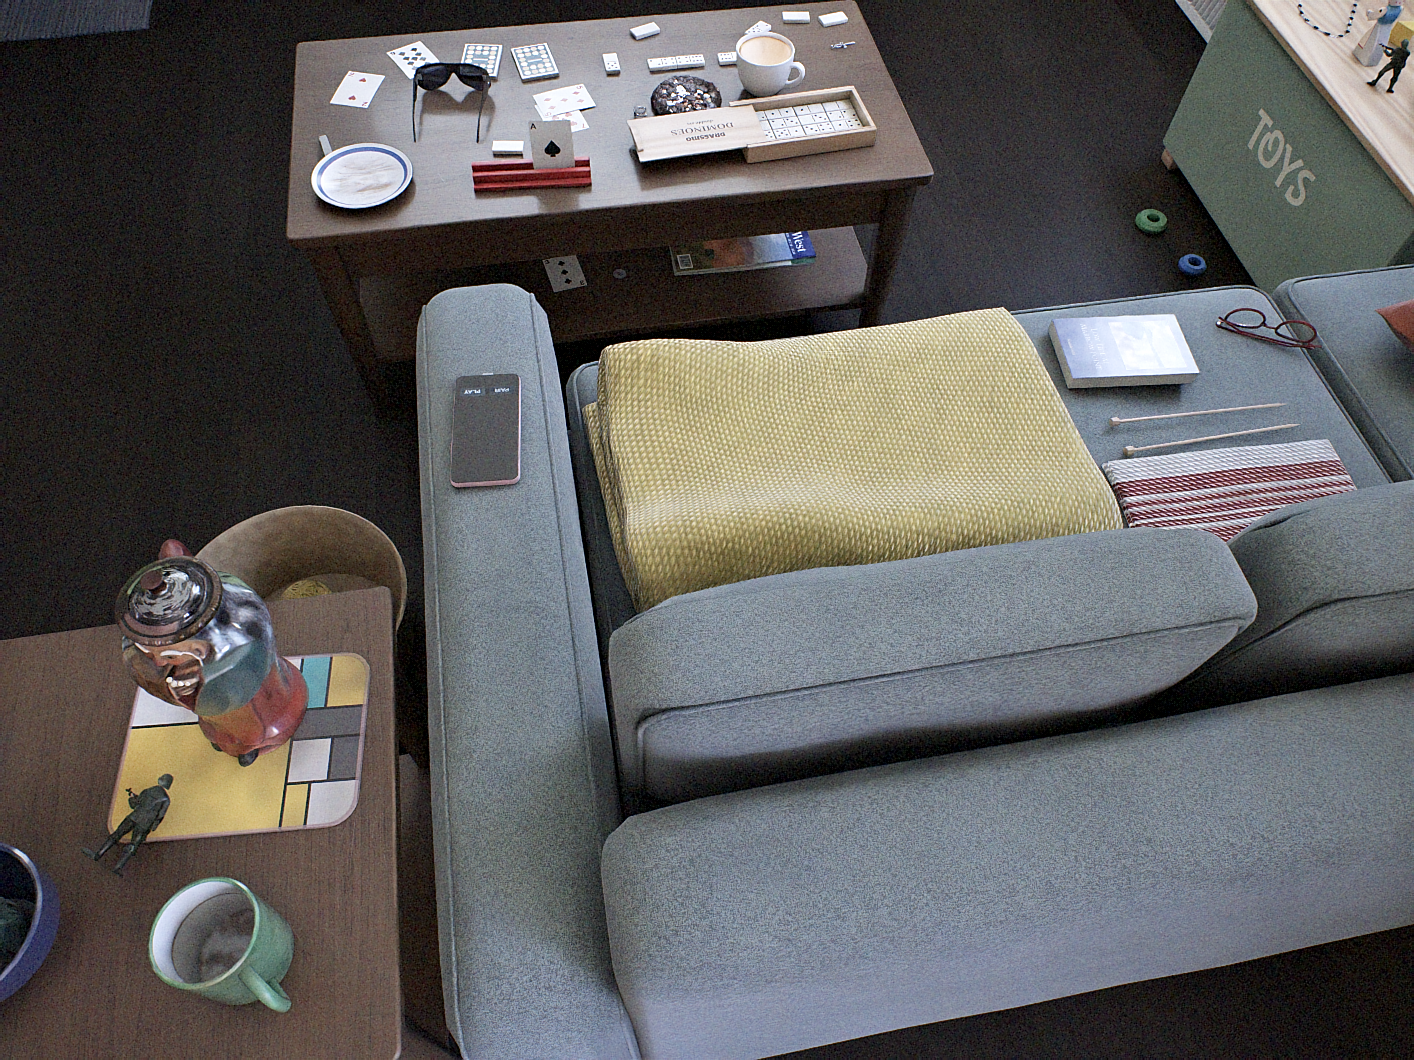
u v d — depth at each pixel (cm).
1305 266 193.8
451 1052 116.9
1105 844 74.2
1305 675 92.7
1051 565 79.3
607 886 74.1
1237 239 211.8
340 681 100.5
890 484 122.8
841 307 189.8
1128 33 262.4
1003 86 248.5
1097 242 219.4
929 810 75.1
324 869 90.9
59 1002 84.6
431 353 118.8
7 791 93.8
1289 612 82.3
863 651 74.8
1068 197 227.0
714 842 73.4
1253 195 205.2
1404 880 84.9
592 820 90.4
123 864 88.6
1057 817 75.1
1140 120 242.9
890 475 124.1
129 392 189.3
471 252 163.3
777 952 70.4
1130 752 78.1
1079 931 76.7
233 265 207.9
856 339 136.4
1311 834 75.4
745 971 70.5
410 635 157.3
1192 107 220.2
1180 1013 137.4
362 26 253.9
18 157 223.7
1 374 190.7
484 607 99.9
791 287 191.0
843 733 79.2
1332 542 81.6
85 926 87.8
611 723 126.1
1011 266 214.6
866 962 72.1
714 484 122.0
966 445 127.2
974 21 263.2
